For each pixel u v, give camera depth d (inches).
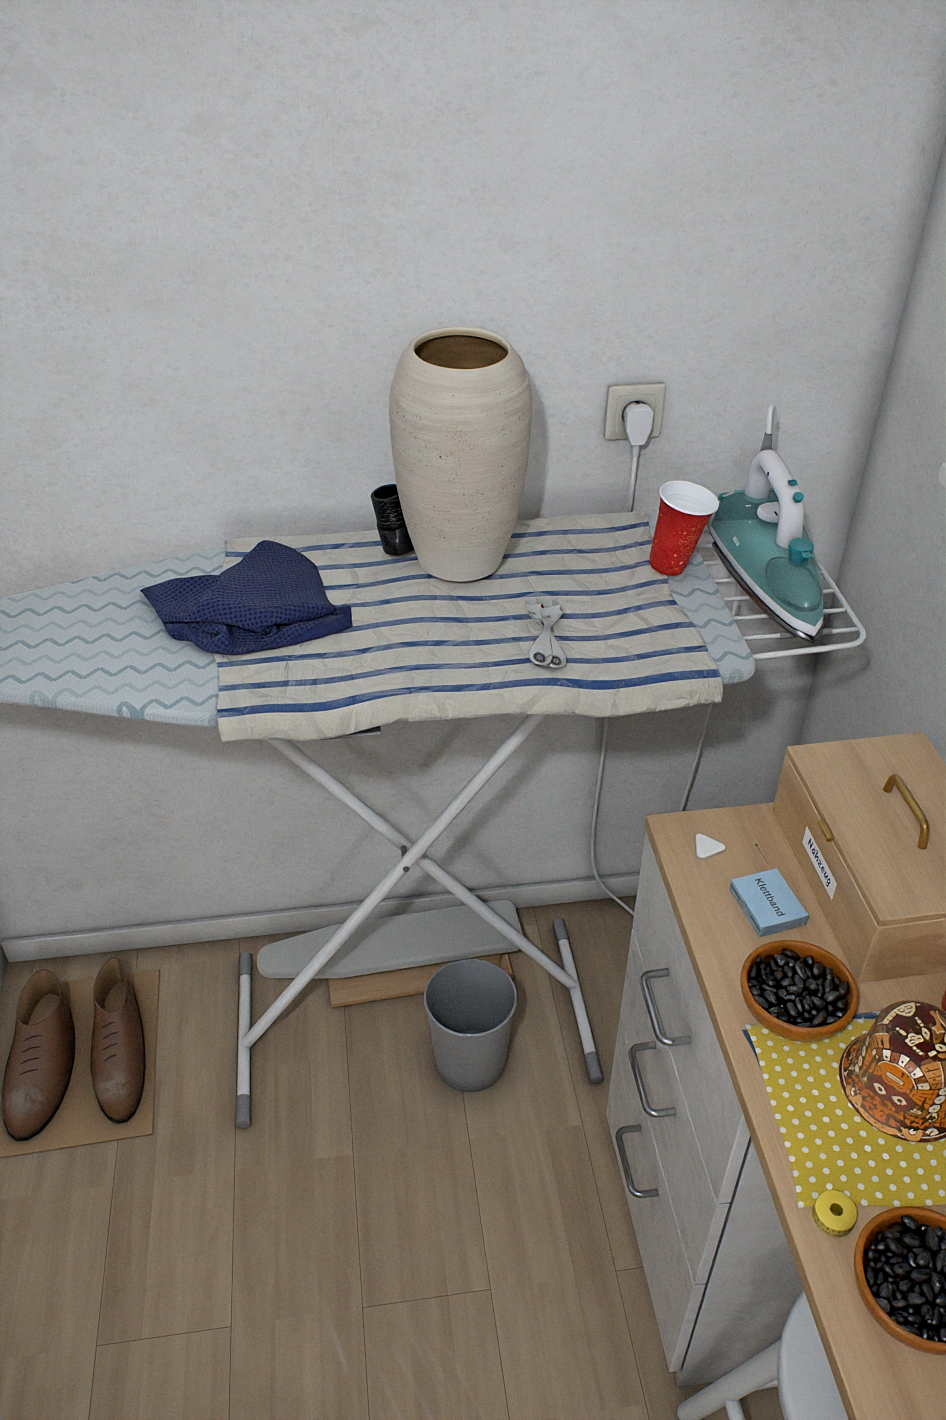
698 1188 53.44
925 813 51.20
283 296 57.74
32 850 79.61
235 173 53.79
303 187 54.60
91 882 82.42
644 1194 61.51
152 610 59.04
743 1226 52.22
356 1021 82.28
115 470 62.46
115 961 81.91
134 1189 72.72
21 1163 74.00
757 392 64.90
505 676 54.87
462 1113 76.86
